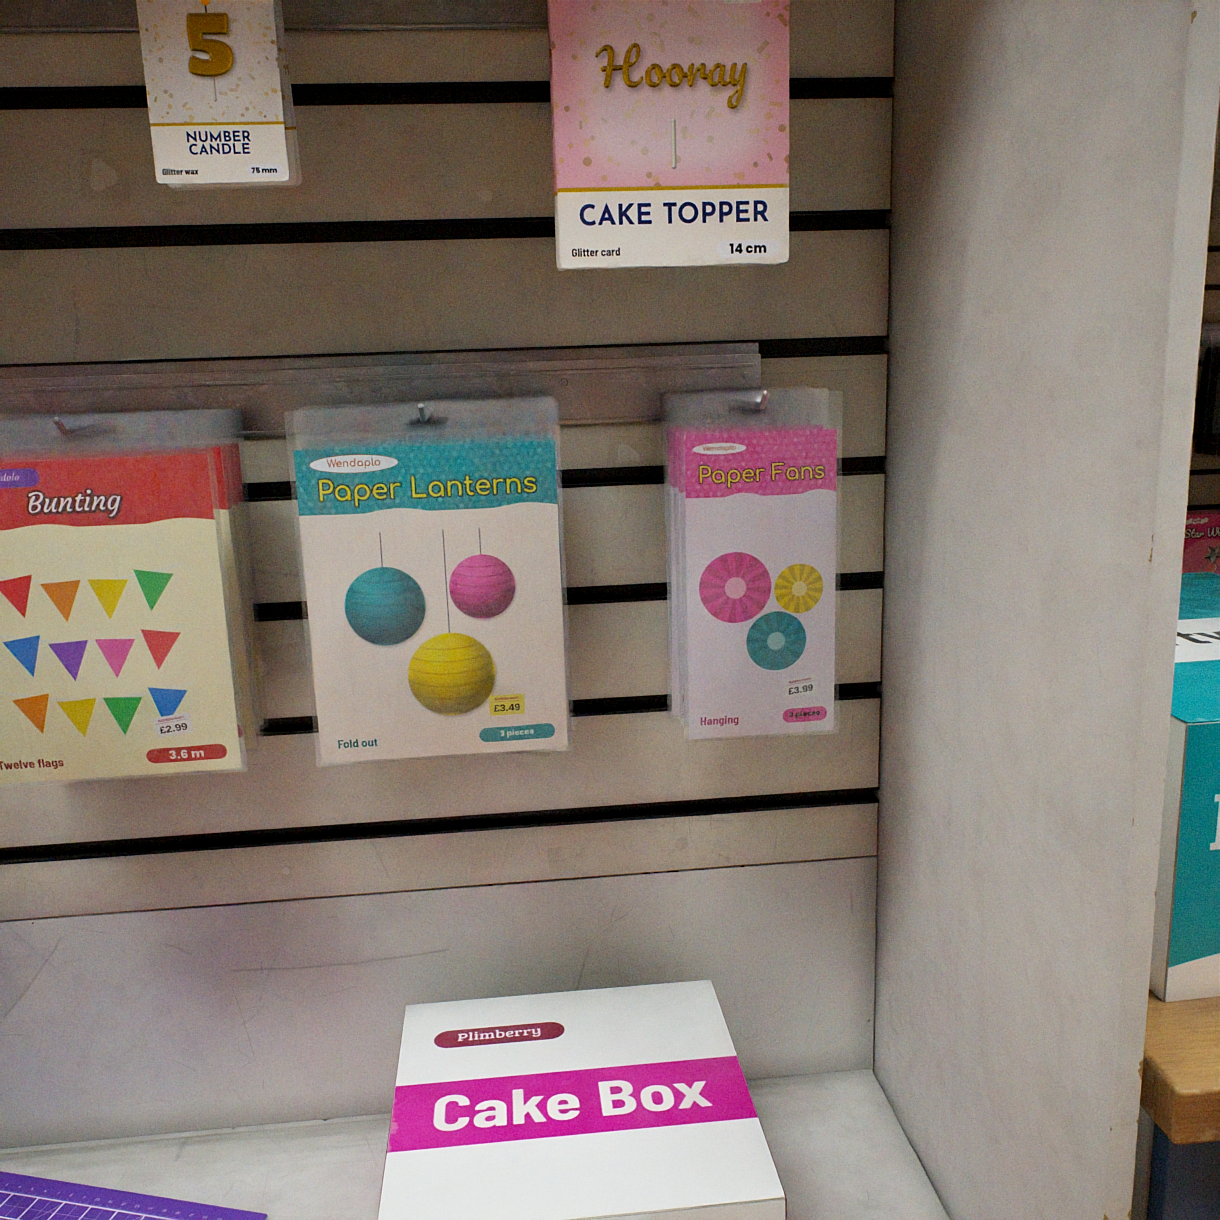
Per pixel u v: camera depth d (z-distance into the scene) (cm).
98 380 90.0
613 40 76.2
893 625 98.6
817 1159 98.7
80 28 84.5
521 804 101.4
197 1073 103.9
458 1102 87.2
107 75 85.7
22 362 89.4
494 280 91.6
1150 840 62.3
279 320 90.6
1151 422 58.1
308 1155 101.2
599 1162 80.3
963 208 79.6
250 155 75.5
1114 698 63.1
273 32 74.1
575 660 99.1
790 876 105.6
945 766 88.4
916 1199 93.8
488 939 103.9
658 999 99.9
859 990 108.9
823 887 106.1
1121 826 63.1
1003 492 75.7
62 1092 102.9
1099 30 61.0
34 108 85.6
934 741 90.5
